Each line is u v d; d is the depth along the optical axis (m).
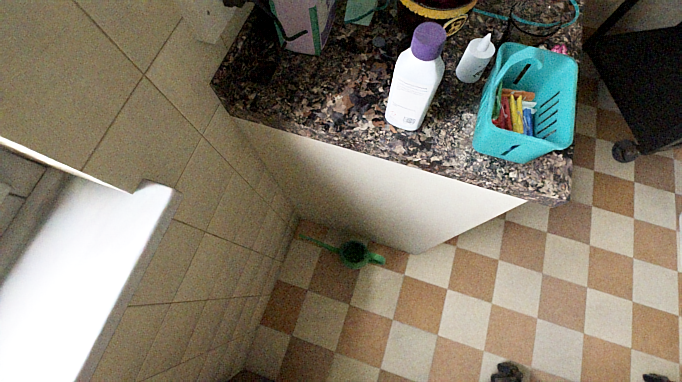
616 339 1.179
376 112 0.501
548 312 1.218
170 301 0.544
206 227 0.592
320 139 0.523
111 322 0.347
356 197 0.779
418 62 0.352
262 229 0.913
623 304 1.221
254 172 0.733
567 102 0.410
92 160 0.318
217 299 0.746
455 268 1.284
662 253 1.285
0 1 0.211
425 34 0.329
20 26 0.227
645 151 1.267
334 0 0.532
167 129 0.411
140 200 0.383
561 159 0.466
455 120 0.493
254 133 0.594
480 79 0.519
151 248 0.378
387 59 0.537
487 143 0.435
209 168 0.540
